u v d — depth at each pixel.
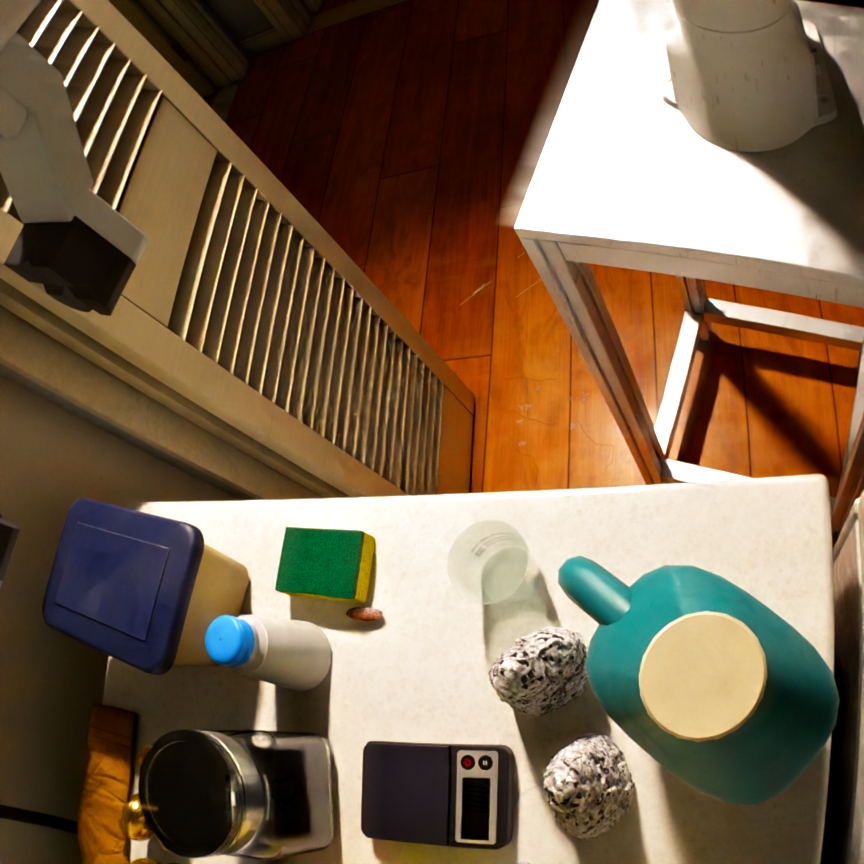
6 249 0.592
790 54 0.538
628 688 0.284
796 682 0.259
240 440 0.993
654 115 0.690
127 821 0.565
